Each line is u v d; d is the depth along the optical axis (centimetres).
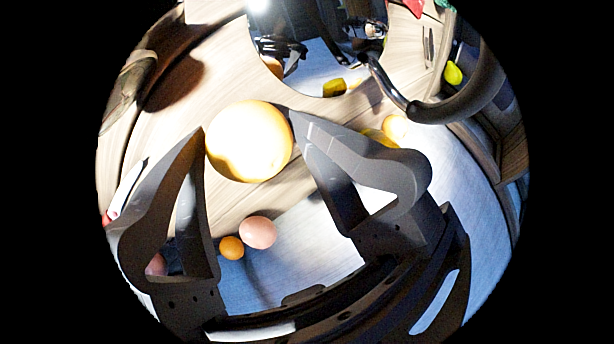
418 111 6.9
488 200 13.0
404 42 7.9
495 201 11.1
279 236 27.1
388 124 19.3
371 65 7.0
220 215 14.3
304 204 28.9
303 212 28.2
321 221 26.5
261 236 16.4
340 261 22.0
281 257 25.0
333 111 12.6
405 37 7.2
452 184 20.3
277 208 23.5
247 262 25.8
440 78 20.4
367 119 17.6
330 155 5.1
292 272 23.0
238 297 21.4
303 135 6.7
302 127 6.4
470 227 14.0
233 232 20.5
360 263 20.8
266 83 6.9
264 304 19.9
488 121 15.1
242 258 26.5
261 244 16.5
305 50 5.3
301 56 5.6
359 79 9.4
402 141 28.6
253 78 6.1
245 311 19.0
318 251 24.0
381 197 25.1
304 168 18.1
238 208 15.7
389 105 18.1
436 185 21.9
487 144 17.4
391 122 18.8
